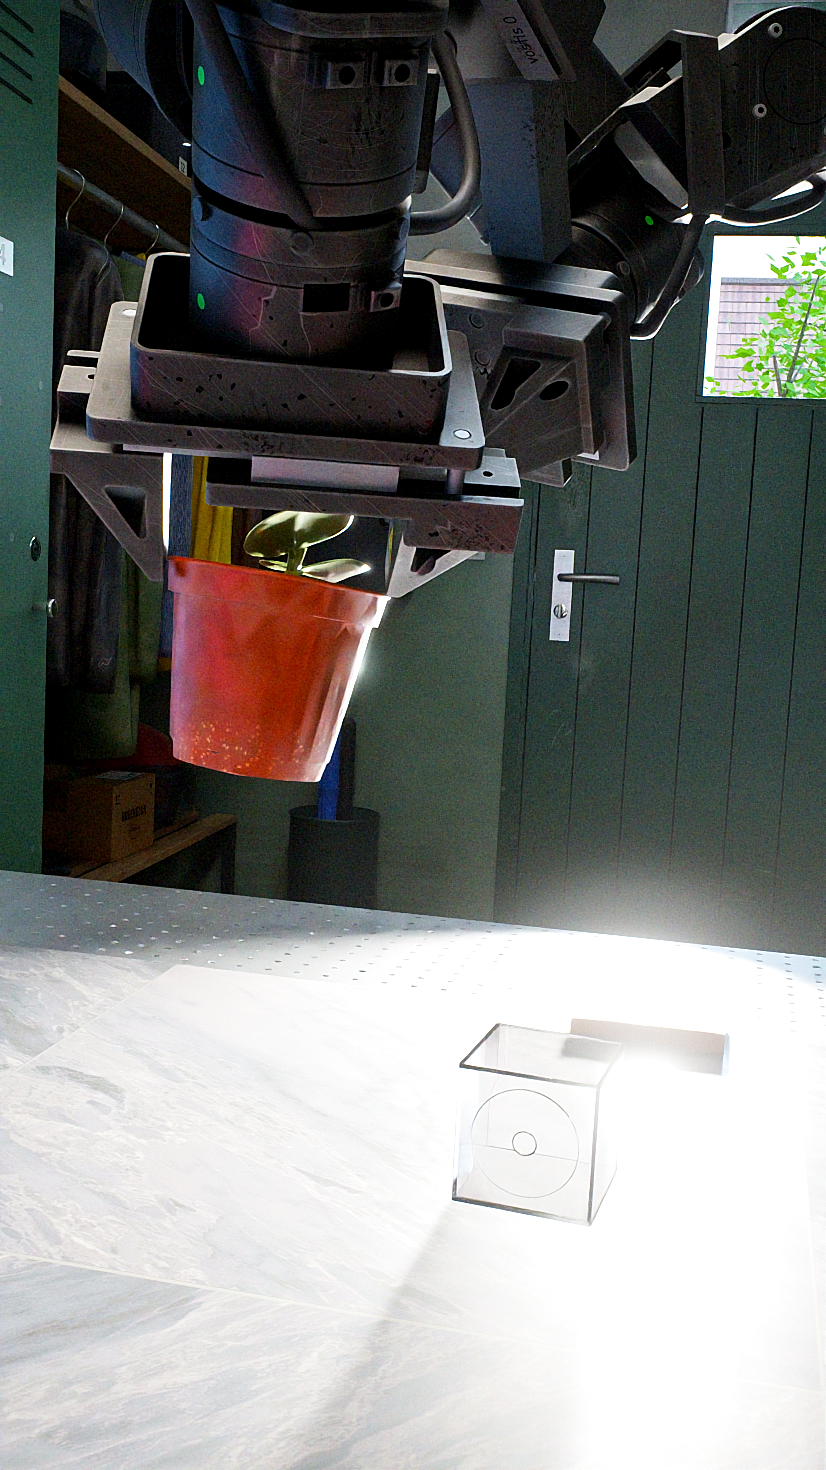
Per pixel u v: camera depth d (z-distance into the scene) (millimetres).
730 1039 1066
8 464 1779
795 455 3059
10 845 1858
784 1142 872
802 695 3106
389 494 393
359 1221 738
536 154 505
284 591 424
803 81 546
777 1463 551
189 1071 942
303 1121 867
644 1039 1028
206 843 3416
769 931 3171
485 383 523
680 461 3107
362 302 366
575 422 497
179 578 438
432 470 397
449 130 546
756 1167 832
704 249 3053
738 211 547
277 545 443
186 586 435
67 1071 930
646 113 539
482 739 3260
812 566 3075
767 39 541
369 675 3297
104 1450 538
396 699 3290
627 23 3043
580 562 3171
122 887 1461
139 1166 791
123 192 2740
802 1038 1081
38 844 1939
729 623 3121
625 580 3156
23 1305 639
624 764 3196
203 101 342
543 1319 650
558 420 494
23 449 1815
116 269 1994
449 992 1153
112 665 2066
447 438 386
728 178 545
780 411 3056
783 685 3112
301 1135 845
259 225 349
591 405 492
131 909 1372
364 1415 569
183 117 382
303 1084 929
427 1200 766
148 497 418
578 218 552
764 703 3124
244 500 391
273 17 314
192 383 371
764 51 542
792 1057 1032
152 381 370
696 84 532
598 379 491
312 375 371
